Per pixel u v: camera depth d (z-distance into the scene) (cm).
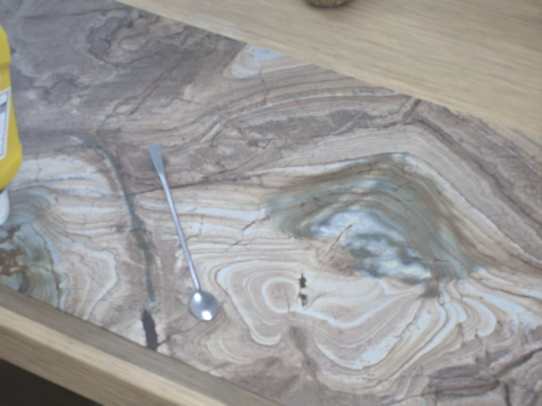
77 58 113.0
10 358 92.7
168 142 104.8
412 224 97.7
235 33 115.8
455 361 88.0
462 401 85.5
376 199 99.8
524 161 102.9
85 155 103.7
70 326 90.6
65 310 91.6
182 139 105.0
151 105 108.2
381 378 87.0
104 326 90.5
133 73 111.4
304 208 99.1
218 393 86.3
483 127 106.0
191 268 93.9
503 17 117.4
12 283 93.5
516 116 107.2
